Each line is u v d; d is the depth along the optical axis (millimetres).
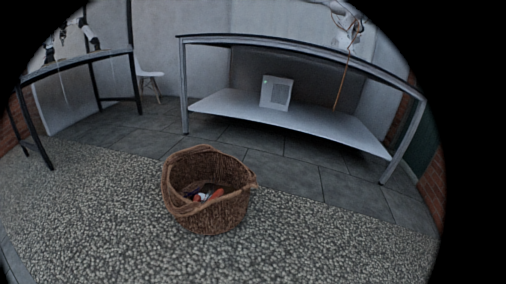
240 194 672
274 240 775
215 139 1502
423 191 1036
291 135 1667
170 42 2077
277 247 748
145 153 1301
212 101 1631
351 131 1327
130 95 2767
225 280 635
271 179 1111
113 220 818
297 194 1014
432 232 745
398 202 988
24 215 765
